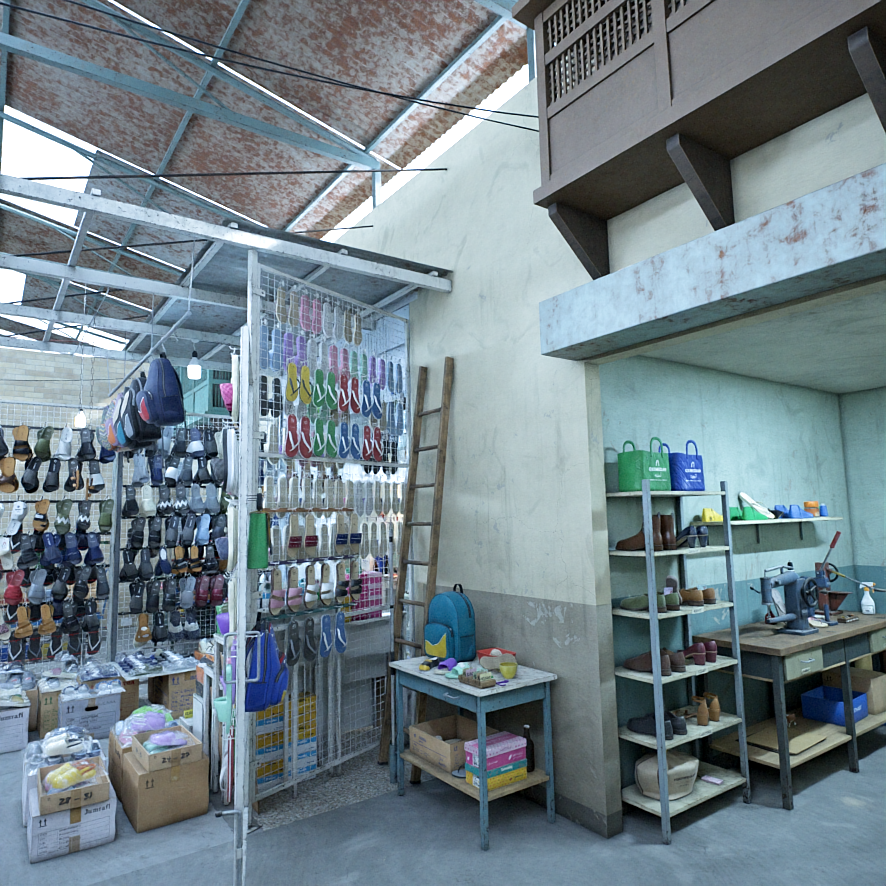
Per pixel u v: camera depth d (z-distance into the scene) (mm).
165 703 5440
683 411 4217
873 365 4460
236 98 5269
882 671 5186
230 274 4493
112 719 4983
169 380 3991
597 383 3572
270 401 3884
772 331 3545
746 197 2803
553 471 3676
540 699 3674
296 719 3855
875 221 2141
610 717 3349
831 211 2256
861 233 2175
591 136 3015
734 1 2451
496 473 4086
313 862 3087
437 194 4793
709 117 2558
